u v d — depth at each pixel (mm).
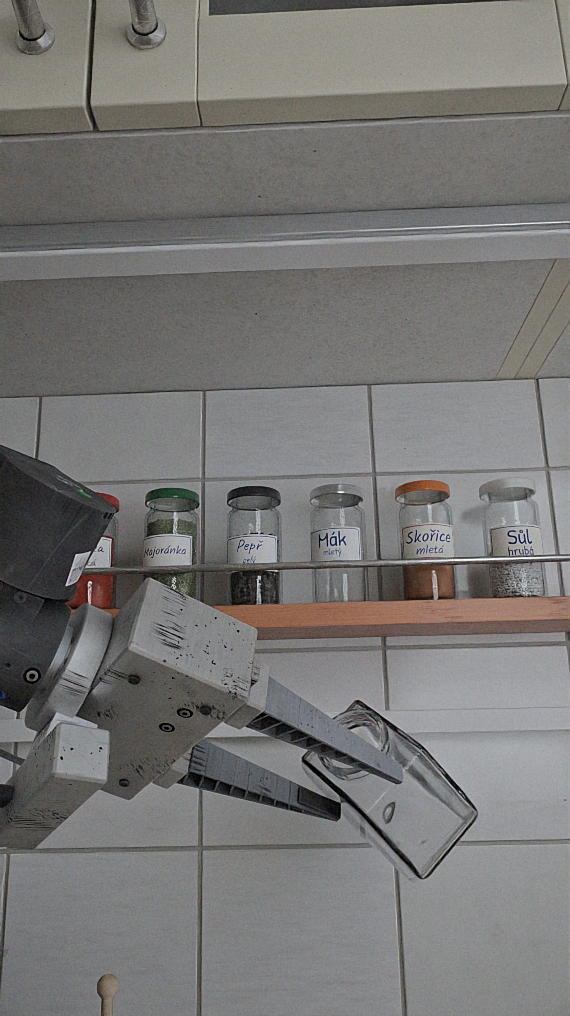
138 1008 572
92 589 606
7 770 622
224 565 585
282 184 446
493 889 585
